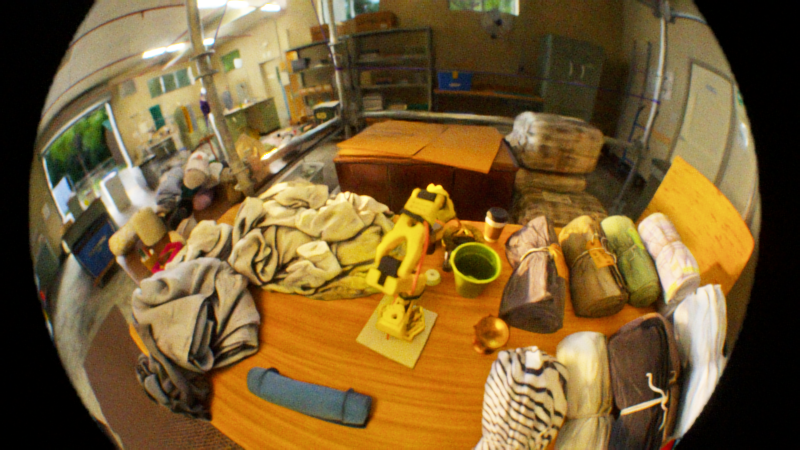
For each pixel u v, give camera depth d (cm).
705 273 36.4
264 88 608.9
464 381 35.9
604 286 36.6
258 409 30.8
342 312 50.9
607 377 22.9
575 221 55.6
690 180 50.4
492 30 242.9
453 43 288.7
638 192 207.2
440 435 28.0
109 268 148.6
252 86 610.3
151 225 75.9
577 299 41.9
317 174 235.7
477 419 29.4
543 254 44.0
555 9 207.3
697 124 93.1
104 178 310.0
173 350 28.1
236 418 28.1
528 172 114.2
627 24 160.7
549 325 37.6
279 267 55.8
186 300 36.3
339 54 140.6
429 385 36.1
